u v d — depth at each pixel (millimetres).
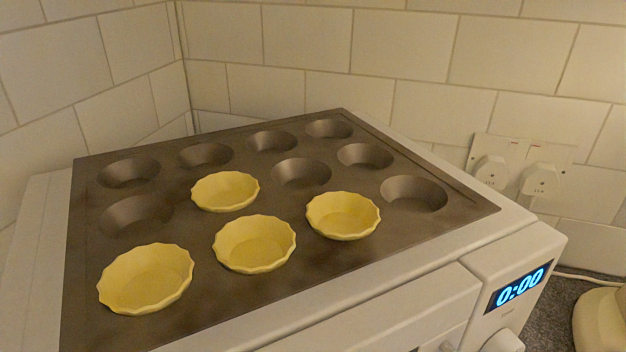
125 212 325
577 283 601
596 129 511
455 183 349
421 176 362
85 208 311
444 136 588
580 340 483
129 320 218
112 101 528
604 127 507
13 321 238
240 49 624
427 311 253
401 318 247
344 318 247
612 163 526
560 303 567
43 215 338
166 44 618
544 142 537
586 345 471
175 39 638
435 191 350
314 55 589
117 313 222
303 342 232
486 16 488
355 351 230
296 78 619
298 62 604
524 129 543
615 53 460
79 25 455
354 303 260
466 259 296
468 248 306
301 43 586
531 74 504
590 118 507
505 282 294
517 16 476
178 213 308
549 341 510
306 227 294
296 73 614
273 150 448
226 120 708
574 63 480
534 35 480
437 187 349
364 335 236
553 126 528
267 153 442
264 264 275
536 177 542
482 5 482
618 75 470
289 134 445
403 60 550
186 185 345
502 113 542
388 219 303
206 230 290
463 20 498
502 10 477
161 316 221
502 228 326
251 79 647
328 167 377
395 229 292
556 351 496
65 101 455
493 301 300
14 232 316
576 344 486
